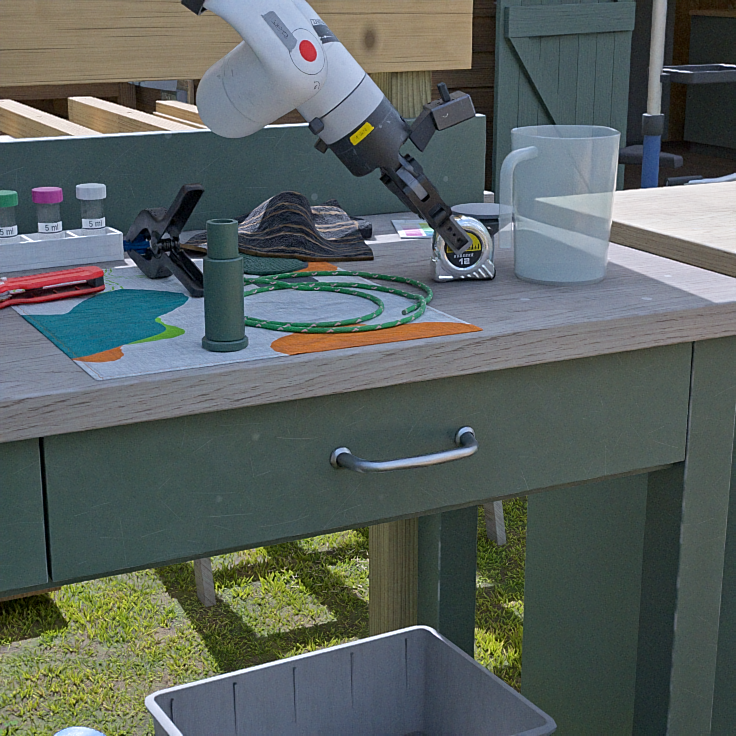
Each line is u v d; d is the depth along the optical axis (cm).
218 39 170.3
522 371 133.7
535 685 215.4
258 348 121.8
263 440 122.9
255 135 174.6
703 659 154.5
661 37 351.7
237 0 124.7
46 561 116.6
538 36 486.1
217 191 174.2
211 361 117.9
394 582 204.2
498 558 296.5
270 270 149.9
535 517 209.5
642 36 878.8
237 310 120.3
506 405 133.8
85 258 155.2
